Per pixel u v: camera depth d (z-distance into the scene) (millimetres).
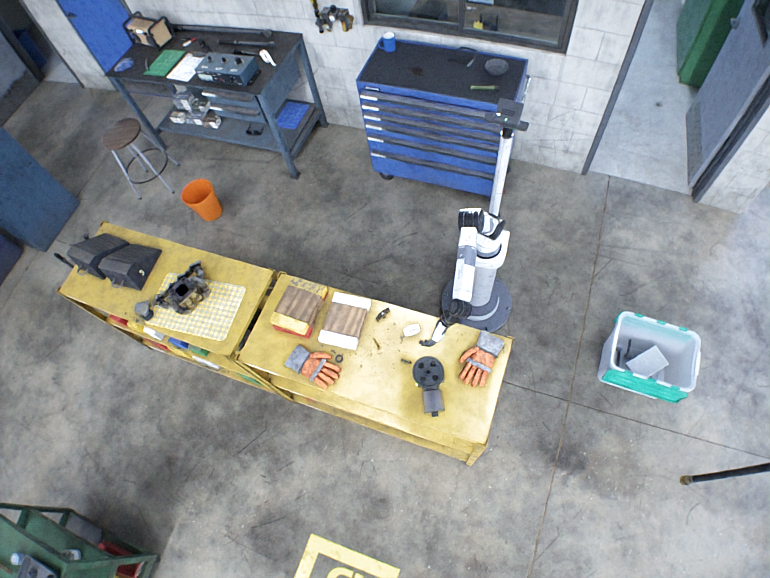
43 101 4657
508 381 2831
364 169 3696
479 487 2575
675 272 3055
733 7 3084
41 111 4573
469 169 3072
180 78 3062
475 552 2426
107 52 3985
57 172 4075
